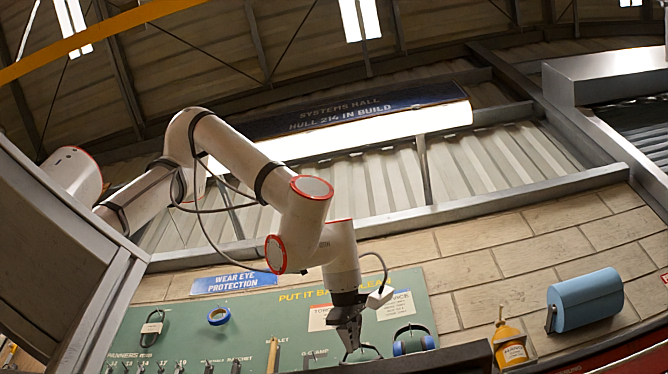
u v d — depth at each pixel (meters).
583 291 1.295
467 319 1.584
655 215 1.751
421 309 1.663
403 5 5.258
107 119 5.232
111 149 4.913
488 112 3.369
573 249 1.746
